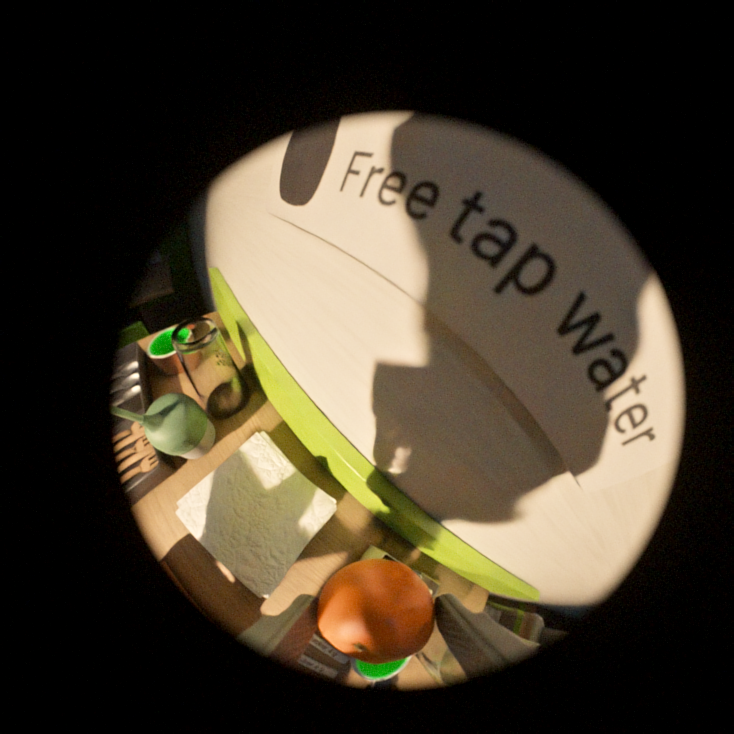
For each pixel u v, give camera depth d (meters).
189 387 0.181
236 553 0.108
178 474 0.122
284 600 0.114
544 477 0.070
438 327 0.067
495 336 0.051
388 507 0.171
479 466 0.094
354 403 0.134
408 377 0.090
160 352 0.150
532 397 0.053
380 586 0.056
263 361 0.173
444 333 0.067
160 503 0.088
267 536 0.139
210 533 0.103
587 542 0.066
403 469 0.146
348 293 0.082
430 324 0.068
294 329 0.132
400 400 0.103
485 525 0.125
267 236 0.089
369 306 0.079
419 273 0.053
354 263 0.070
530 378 0.051
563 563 0.091
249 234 0.099
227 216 0.104
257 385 0.259
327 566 0.168
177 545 0.079
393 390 0.101
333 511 0.200
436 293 0.055
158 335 0.137
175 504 0.102
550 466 0.066
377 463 0.171
